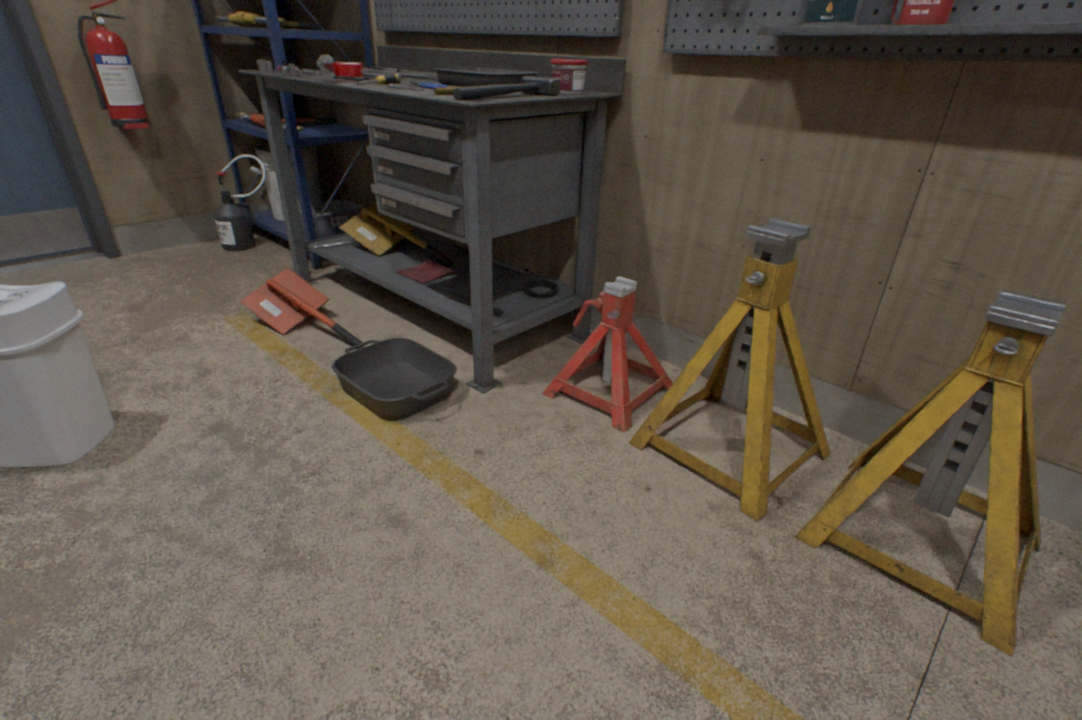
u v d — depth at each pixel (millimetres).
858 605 1240
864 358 1663
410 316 2455
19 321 1386
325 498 1477
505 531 1392
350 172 3275
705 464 1540
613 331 1812
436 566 1296
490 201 1682
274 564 1292
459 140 1624
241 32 2602
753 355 1450
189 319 2371
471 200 1668
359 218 2627
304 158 3108
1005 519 1149
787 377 1845
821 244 1639
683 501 1501
